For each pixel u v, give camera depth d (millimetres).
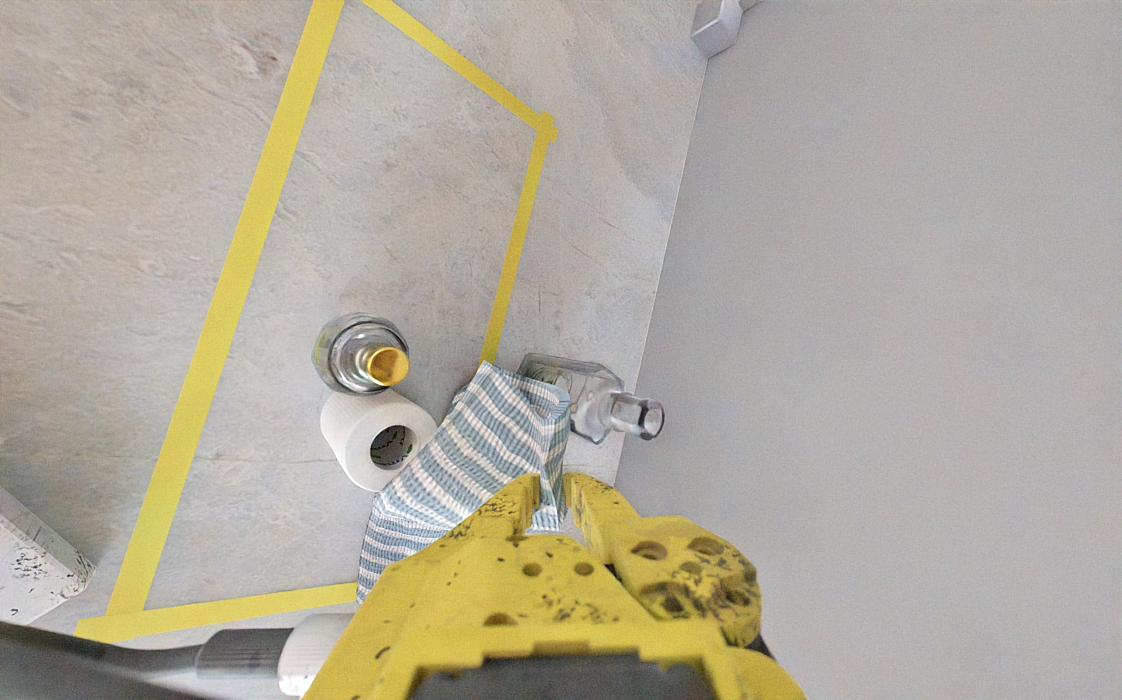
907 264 260
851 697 231
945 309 240
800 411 287
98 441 177
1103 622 175
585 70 335
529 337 320
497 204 292
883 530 238
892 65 296
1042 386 204
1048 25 236
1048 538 192
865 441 254
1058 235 213
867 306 271
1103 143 208
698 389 353
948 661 206
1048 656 184
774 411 300
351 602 250
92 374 174
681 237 410
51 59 160
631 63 369
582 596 55
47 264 164
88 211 170
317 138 219
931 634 213
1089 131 213
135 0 173
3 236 156
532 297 319
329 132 222
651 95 389
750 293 338
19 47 155
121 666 63
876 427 252
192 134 188
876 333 264
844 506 254
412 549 249
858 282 279
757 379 316
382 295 247
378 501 149
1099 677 173
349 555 247
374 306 245
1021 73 240
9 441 161
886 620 227
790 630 260
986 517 208
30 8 156
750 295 337
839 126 315
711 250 378
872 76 305
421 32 249
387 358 155
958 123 257
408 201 252
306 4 211
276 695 228
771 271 328
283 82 208
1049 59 232
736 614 54
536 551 65
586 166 344
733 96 402
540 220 318
